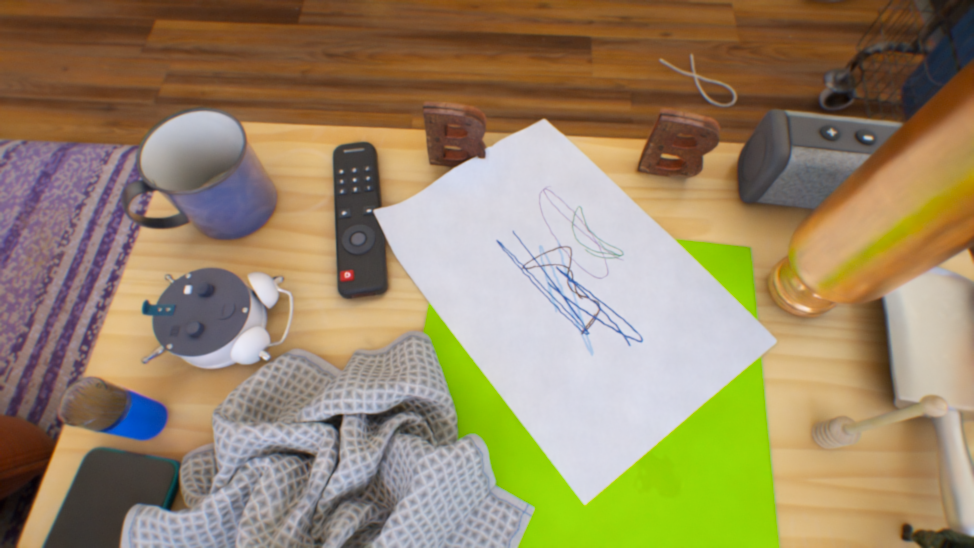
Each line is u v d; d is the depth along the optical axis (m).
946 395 0.397
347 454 0.339
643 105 1.313
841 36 1.410
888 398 0.404
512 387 0.407
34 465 0.467
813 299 0.402
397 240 0.461
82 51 1.406
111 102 1.329
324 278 0.451
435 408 0.383
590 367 0.414
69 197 0.658
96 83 1.357
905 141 0.282
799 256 0.375
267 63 1.382
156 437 0.395
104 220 0.644
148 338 0.429
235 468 0.340
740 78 1.349
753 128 1.279
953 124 0.252
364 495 0.373
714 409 0.400
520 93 1.332
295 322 0.434
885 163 0.295
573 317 0.431
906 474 0.381
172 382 0.413
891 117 1.291
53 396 0.554
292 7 1.473
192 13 1.465
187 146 0.452
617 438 0.391
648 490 0.376
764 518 0.368
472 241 0.462
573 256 0.455
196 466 0.371
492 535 0.361
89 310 0.593
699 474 0.380
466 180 0.485
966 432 0.393
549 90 1.336
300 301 0.442
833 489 0.377
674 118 0.431
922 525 0.367
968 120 0.245
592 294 0.440
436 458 0.329
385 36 1.422
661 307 0.435
